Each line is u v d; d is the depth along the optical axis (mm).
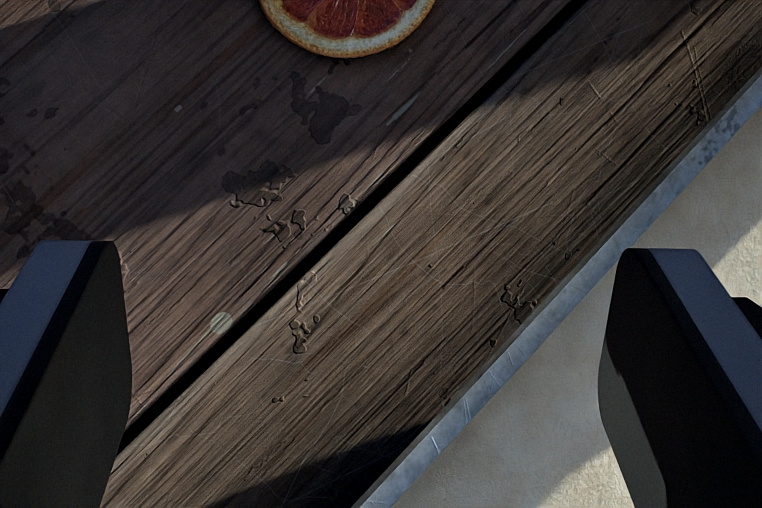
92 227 263
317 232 284
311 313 286
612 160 315
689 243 320
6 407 68
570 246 313
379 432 297
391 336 295
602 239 284
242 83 272
